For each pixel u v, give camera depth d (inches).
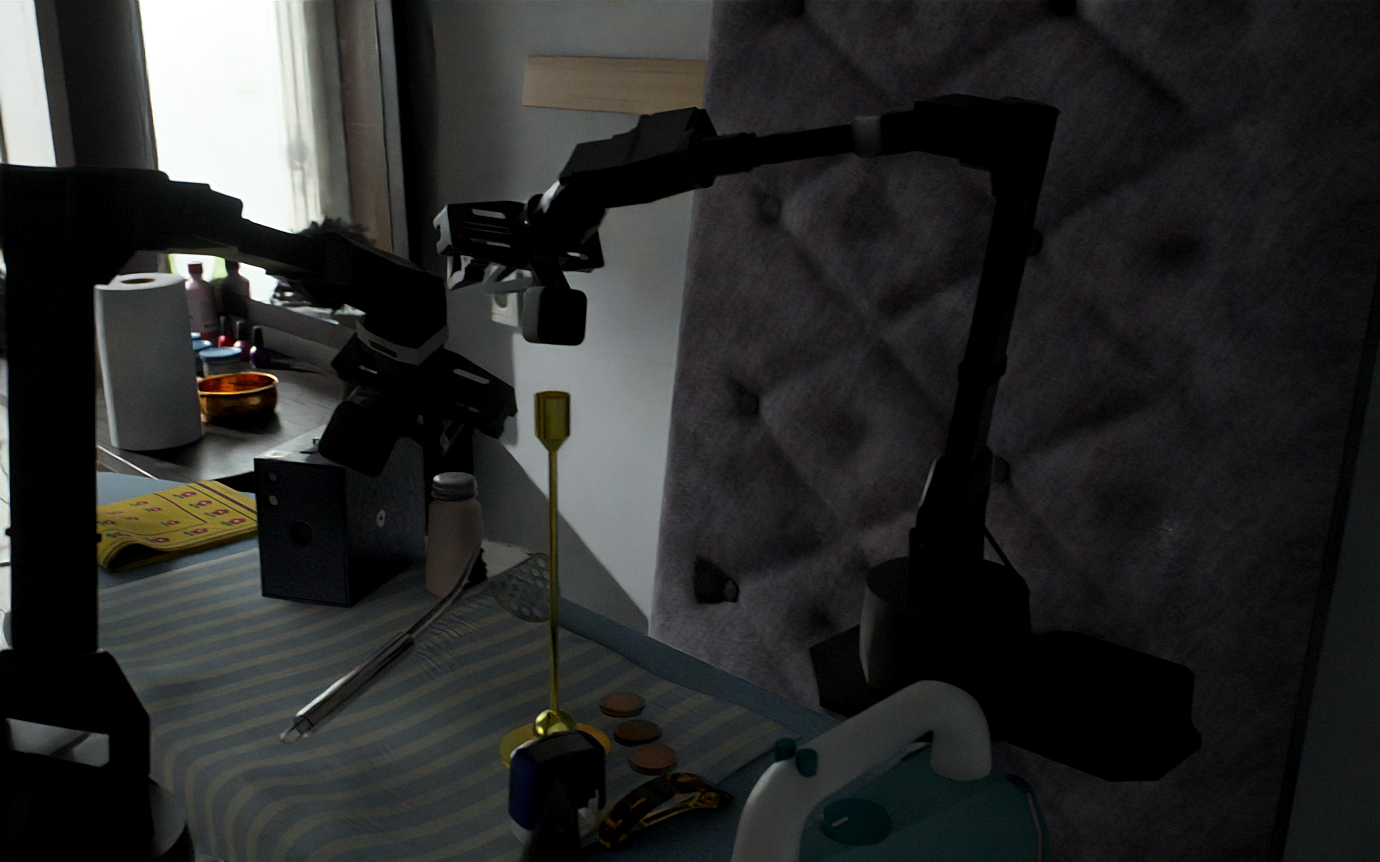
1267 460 42.88
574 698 44.62
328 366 99.76
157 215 29.97
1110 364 46.56
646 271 72.34
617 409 76.38
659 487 75.05
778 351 57.28
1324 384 42.17
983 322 41.22
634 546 77.68
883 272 53.25
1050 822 49.15
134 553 56.71
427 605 51.64
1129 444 46.15
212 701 44.81
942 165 51.33
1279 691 44.03
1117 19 45.78
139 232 29.60
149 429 80.79
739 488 59.23
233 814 38.90
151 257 119.18
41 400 29.83
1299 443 42.52
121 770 30.22
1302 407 42.33
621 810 37.20
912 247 52.19
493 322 83.47
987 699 43.11
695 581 61.62
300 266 36.77
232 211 32.12
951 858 33.57
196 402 82.76
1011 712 42.16
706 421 60.54
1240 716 44.07
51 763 30.37
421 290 40.63
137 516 60.11
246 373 89.74
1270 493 42.93
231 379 89.66
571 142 74.75
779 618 57.92
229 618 50.85
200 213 31.20
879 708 33.33
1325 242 41.51
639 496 76.47
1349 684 49.09
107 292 78.72
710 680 45.74
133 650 48.39
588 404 78.21
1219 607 44.13
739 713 43.42
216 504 61.98
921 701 33.77
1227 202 43.37
